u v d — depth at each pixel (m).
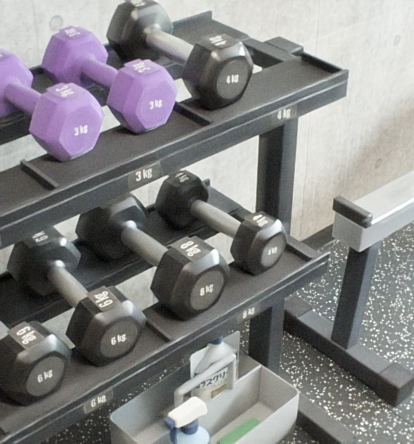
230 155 1.857
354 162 2.204
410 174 1.829
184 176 1.514
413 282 2.162
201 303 1.323
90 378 1.240
